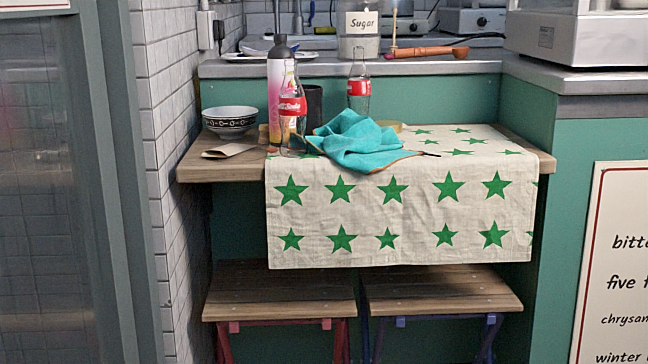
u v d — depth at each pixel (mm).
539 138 1113
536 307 1154
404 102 1322
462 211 1048
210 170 1014
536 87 1121
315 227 1045
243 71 1272
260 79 1294
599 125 1050
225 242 1404
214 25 1376
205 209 1425
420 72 1289
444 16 2451
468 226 1056
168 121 1041
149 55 917
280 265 1063
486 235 1063
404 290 1210
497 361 1386
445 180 1029
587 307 1152
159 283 1018
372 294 1196
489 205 1047
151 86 925
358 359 1515
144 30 893
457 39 2227
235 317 1128
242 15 2550
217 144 1164
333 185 1024
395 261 1074
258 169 1017
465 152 1077
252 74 1275
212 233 1396
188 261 1194
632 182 1078
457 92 1320
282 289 1221
